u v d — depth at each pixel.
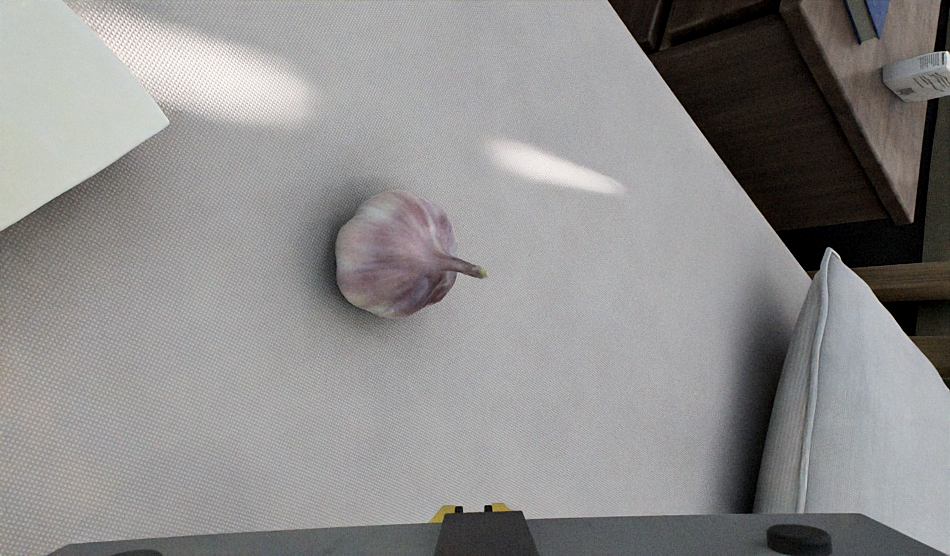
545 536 0.085
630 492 0.477
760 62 0.829
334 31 0.329
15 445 0.234
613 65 0.493
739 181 1.025
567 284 0.442
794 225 1.081
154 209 0.267
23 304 0.238
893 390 0.544
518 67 0.420
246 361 0.289
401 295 0.304
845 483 0.516
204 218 0.280
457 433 0.368
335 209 0.323
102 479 0.251
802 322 0.588
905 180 0.970
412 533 0.089
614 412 0.469
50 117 0.217
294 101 0.312
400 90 0.354
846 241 1.210
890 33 0.947
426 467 0.352
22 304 0.237
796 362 0.575
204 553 0.085
